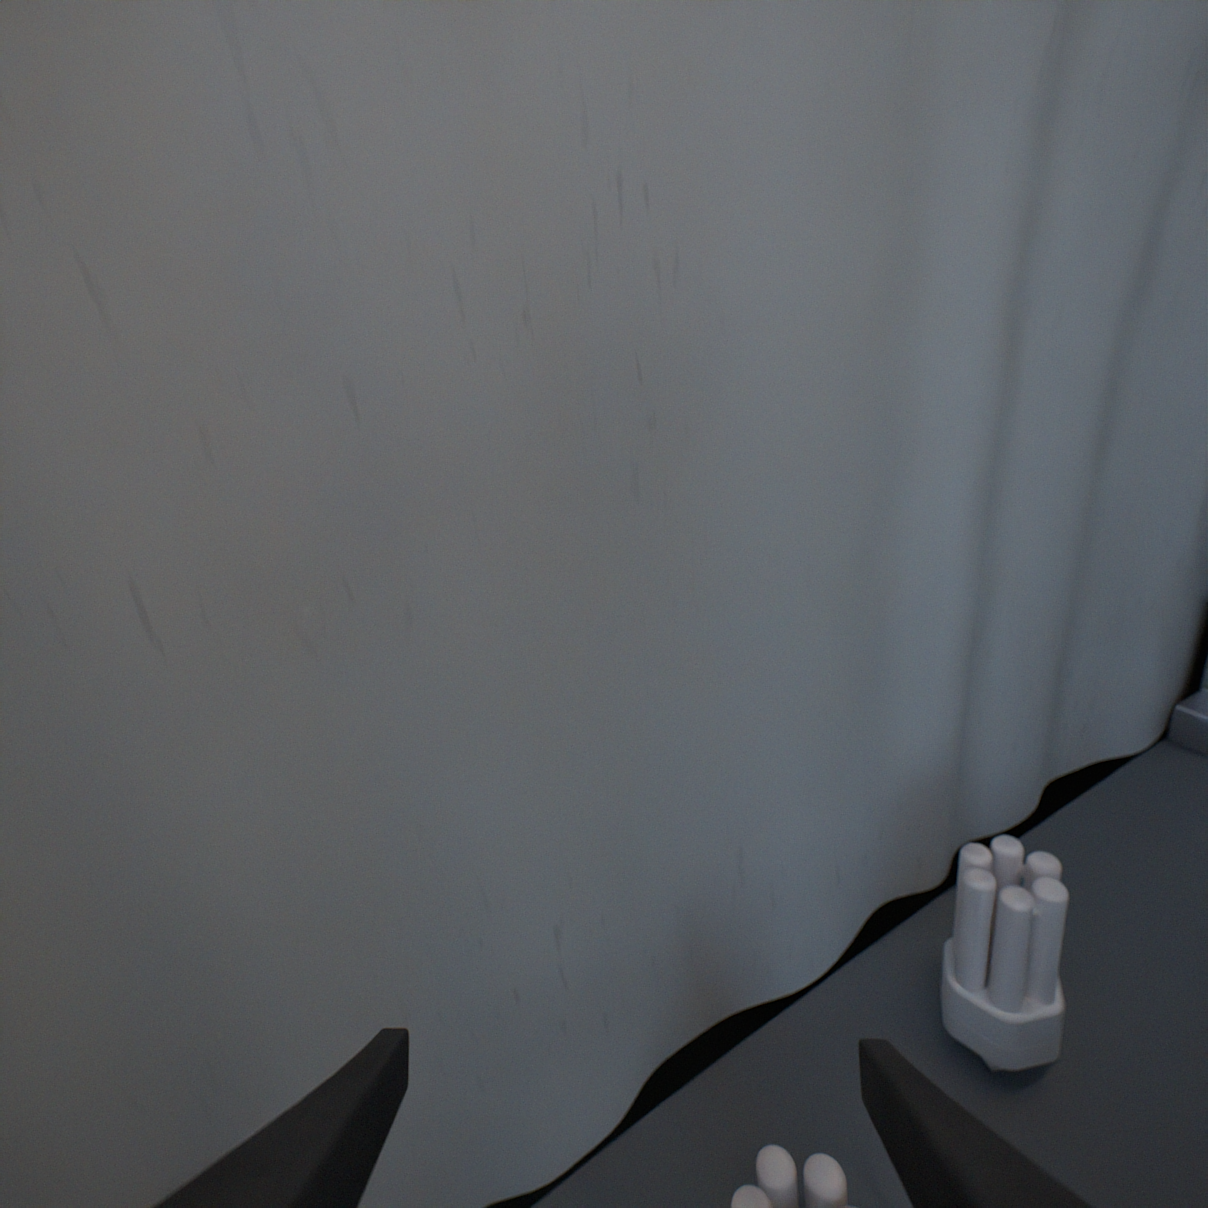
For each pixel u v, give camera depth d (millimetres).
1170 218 415
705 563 330
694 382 298
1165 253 423
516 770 304
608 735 332
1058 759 559
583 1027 369
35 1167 261
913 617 417
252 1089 290
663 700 344
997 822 527
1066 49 340
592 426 281
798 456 329
